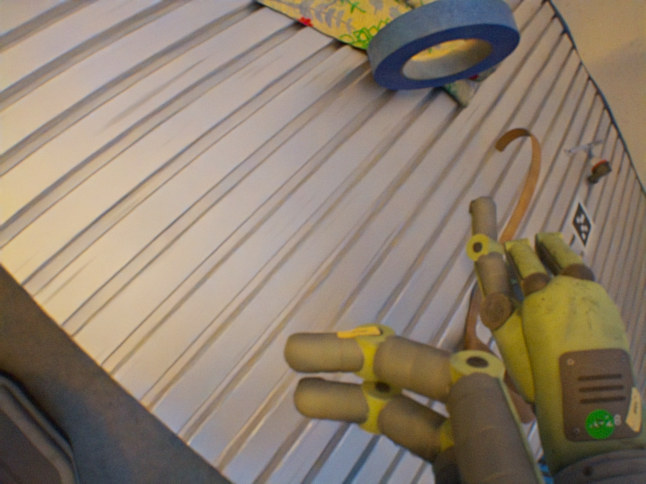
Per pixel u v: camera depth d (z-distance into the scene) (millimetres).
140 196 280
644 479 133
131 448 918
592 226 612
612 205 673
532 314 204
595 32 667
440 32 301
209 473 1004
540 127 564
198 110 298
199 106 299
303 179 346
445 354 128
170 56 305
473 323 417
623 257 671
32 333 847
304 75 354
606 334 182
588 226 603
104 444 888
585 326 185
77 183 259
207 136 312
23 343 833
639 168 768
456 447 97
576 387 175
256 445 285
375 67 350
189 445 261
